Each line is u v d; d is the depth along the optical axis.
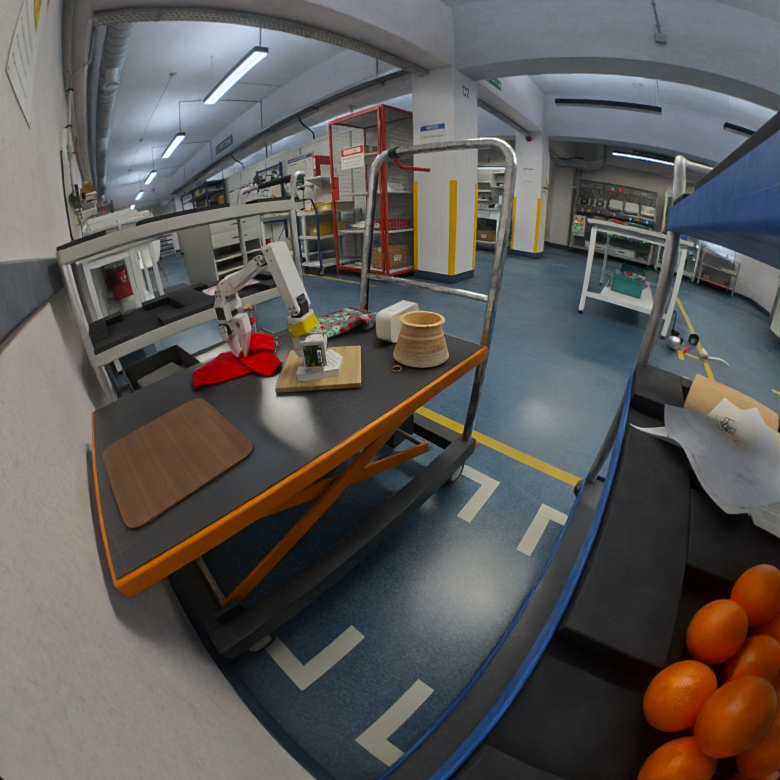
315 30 1.320
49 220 0.655
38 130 0.409
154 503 0.334
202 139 5.335
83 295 0.915
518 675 0.170
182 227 0.805
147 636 0.272
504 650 0.399
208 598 0.487
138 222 0.708
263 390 0.585
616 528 0.245
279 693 0.439
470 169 2.809
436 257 3.219
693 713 0.061
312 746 0.337
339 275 3.767
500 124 4.451
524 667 0.173
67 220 1.118
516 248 5.283
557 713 0.128
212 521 0.327
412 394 0.563
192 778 0.087
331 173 3.114
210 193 6.505
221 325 0.629
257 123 4.253
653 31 0.836
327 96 2.963
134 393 0.583
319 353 0.553
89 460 0.497
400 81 2.478
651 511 0.252
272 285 1.158
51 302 0.575
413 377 0.613
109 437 0.449
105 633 0.185
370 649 0.550
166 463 0.400
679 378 0.481
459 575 0.712
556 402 1.357
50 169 0.661
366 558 0.769
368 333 0.811
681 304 3.070
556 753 0.098
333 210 3.347
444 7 1.625
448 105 2.300
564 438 1.143
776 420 0.319
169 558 0.279
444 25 1.743
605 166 5.454
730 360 1.694
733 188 0.087
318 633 0.580
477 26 1.685
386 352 0.712
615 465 0.337
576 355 1.769
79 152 1.909
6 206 0.259
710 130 2.140
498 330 2.111
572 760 0.088
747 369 1.558
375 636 0.579
